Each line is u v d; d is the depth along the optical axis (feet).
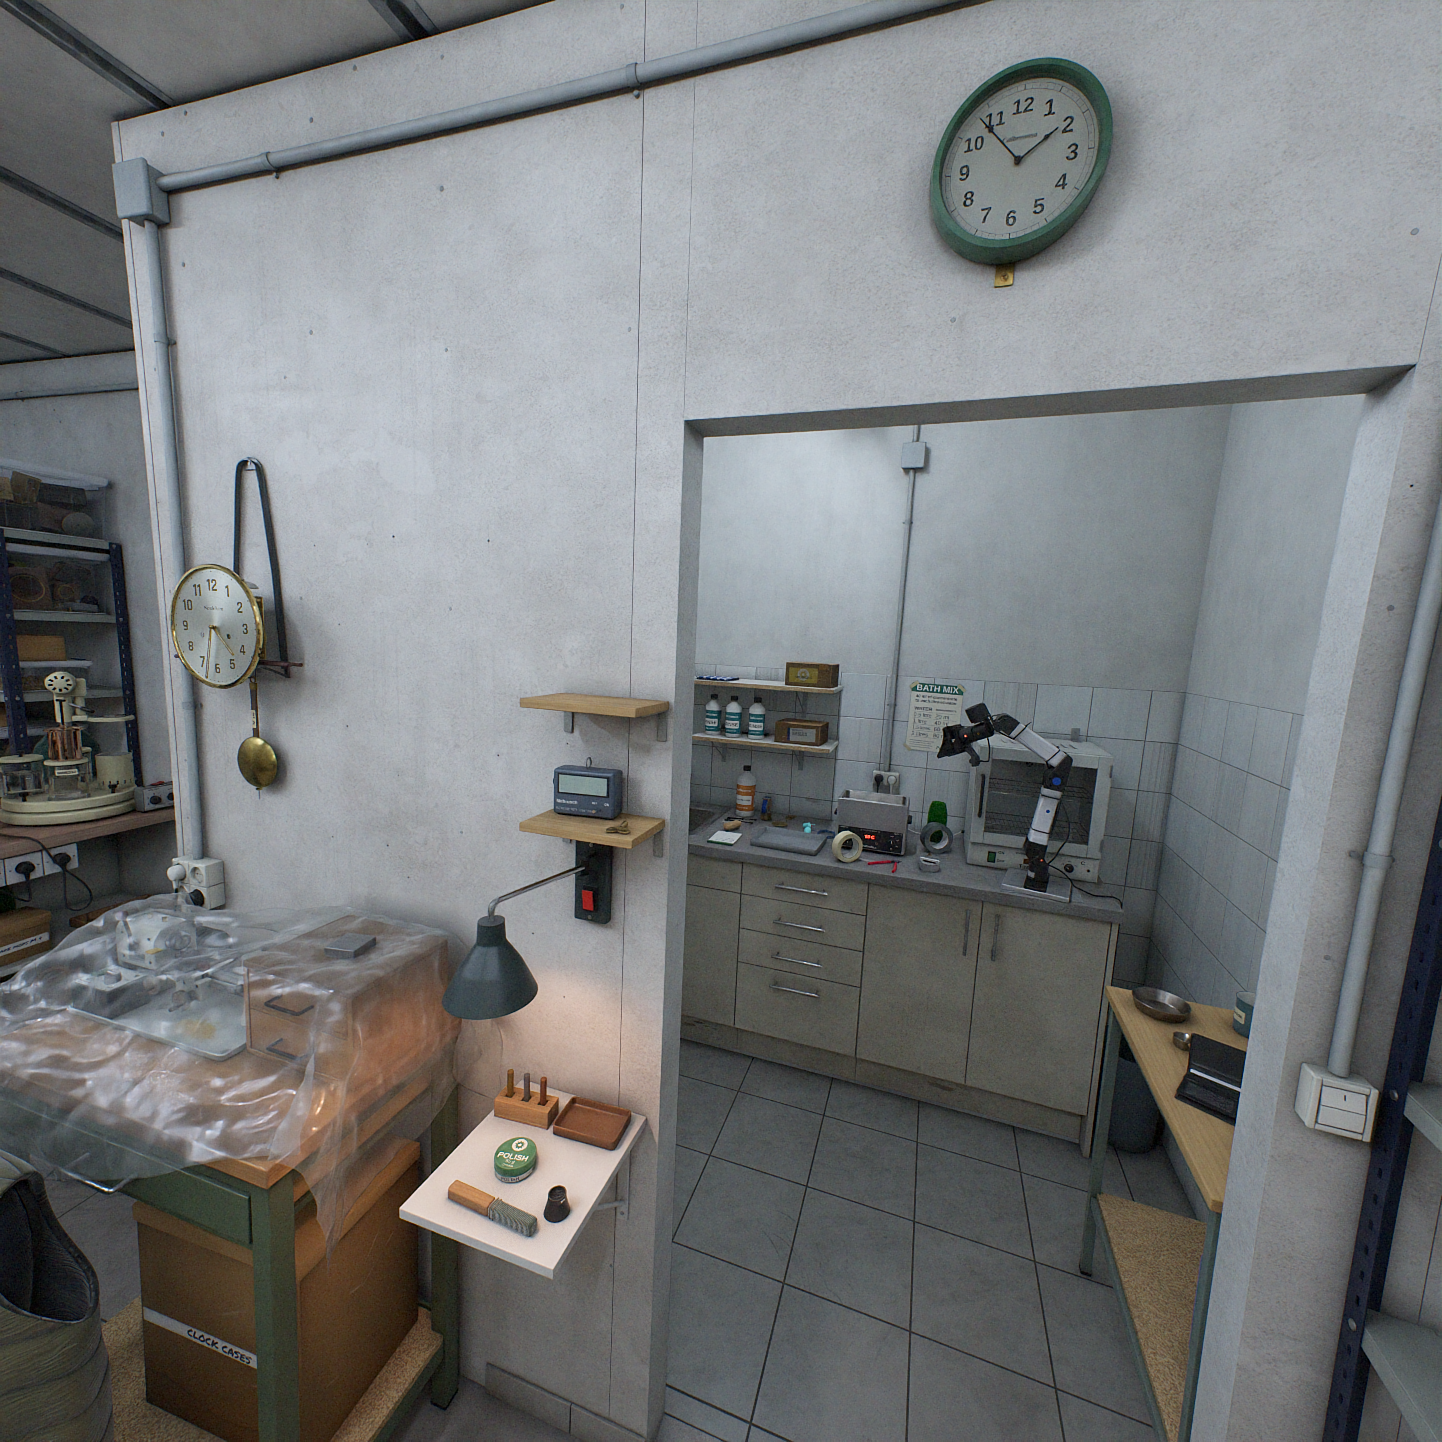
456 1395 4.950
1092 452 8.255
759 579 9.822
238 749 4.923
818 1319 5.582
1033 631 8.708
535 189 3.726
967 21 2.973
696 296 3.504
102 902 8.399
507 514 4.042
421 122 3.816
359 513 4.409
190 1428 4.227
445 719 4.388
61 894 8.192
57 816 7.254
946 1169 7.199
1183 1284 5.190
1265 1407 3.269
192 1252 4.054
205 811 5.262
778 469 9.535
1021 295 3.024
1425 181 2.567
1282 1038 3.083
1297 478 6.129
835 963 8.165
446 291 3.990
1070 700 8.656
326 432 4.414
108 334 8.311
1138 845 8.608
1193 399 3.046
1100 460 8.238
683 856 4.214
